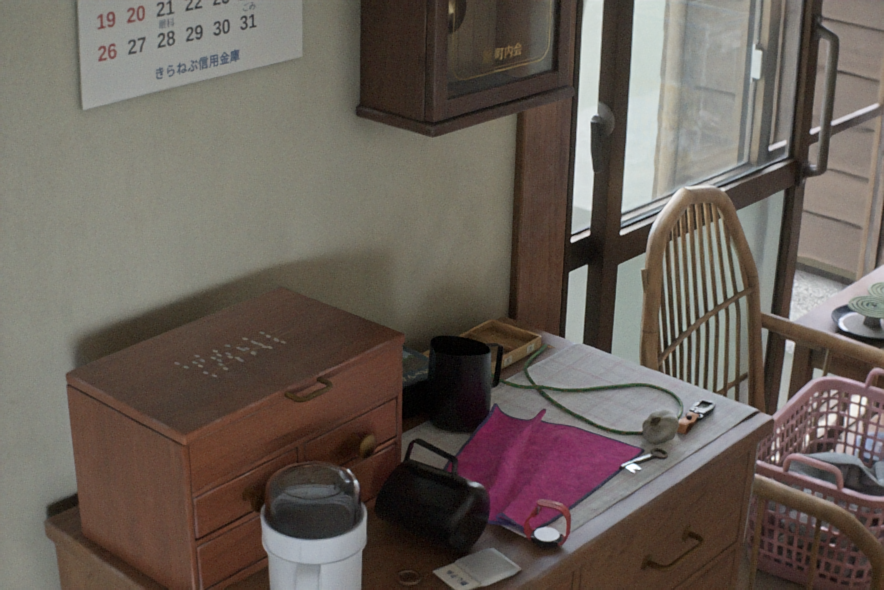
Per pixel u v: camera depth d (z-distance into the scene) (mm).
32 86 1467
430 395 1818
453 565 1538
